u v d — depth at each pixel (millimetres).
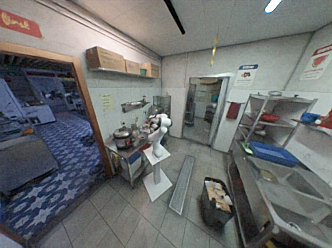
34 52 764
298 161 1060
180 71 2386
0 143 1431
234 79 1888
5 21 642
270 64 1581
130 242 1017
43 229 1096
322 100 1022
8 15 647
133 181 1521
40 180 1652
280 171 1122
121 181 1661
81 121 4336
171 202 1419
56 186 1560
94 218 1195
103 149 1492
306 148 1076
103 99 1338
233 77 1880
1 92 2239
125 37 1469
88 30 1049
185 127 3912
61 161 2067
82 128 3645
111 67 1110
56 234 1061
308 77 1231
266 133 1624
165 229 1114
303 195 805
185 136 3205
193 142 2868
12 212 1235
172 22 1170
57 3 809
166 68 2552
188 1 878
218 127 2348
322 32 1179
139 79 1931
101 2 906
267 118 1513
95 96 1238
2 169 1315
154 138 1171
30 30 732
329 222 724
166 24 1210
